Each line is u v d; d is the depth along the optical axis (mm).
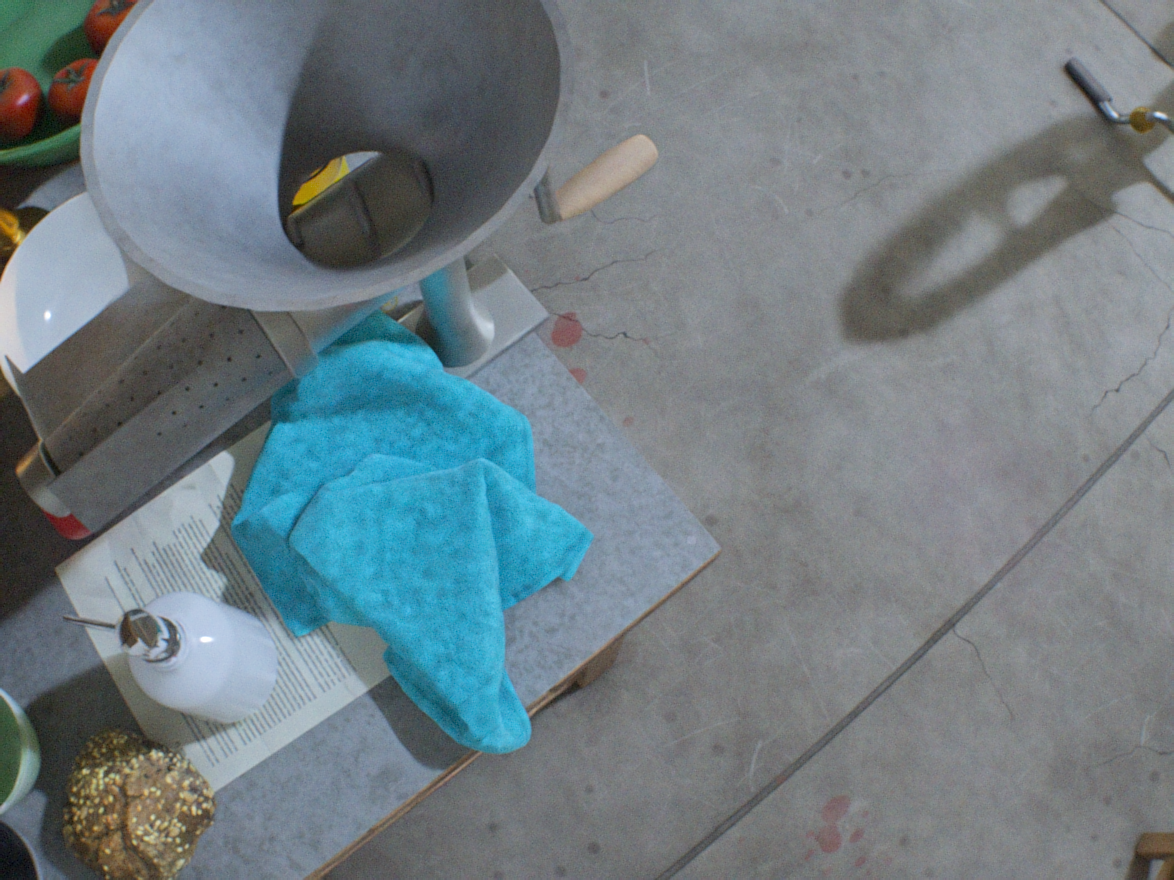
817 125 1827
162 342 574
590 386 1676
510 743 731
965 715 1535
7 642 754
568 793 1497
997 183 1804
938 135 1829
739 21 1892
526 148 488
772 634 1569
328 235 585
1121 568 1604
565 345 1694
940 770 1511
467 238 455
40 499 562
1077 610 1583
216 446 803
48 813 717
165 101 511
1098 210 1796
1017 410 1679
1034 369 1701
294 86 564
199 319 575
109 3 867
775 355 1697
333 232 585
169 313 678
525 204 1768
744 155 1804
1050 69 1887
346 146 603
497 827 1481
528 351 830
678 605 1580
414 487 752
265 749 738
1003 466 1651
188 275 454
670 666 1553
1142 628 1575
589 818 1487
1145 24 1937
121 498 589
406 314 837
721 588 1588
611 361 1689
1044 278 1751
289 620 758
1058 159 1825
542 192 720
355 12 546
